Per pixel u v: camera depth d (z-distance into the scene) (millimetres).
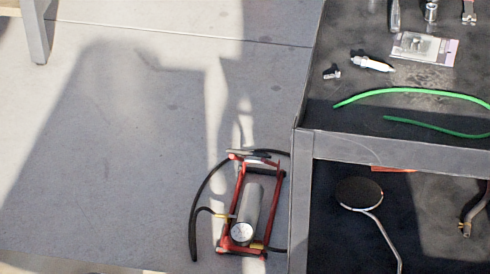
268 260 2222
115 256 2235
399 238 1646
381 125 1385
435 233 1653
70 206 2358
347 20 1582
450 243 1636
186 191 2393
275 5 3004
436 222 1673
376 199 1694
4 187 2409
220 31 2902
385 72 1477
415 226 1666
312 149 1323
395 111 1408
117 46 2850
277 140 2532
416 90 1437
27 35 2706
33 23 2672
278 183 2391
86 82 2723
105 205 2359
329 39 1543
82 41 2870
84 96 2676
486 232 1654
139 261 2223
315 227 1666
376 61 1498
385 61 1498
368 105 1418
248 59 2797
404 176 1759
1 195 2388
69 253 2243
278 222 2311
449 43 1530
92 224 2312
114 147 2517
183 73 2750
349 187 1716
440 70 1479
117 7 3003
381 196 1699
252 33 2893
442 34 1550
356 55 1510
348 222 1675
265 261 2220
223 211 2340
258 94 2676
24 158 2489
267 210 2341
